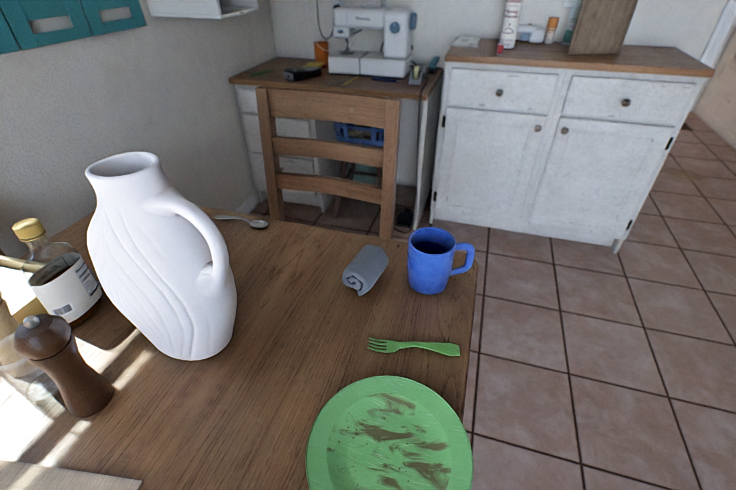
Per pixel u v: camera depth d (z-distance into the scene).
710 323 1.586
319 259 0.765
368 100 0.978
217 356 0.581
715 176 2.628
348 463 0.451
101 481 0.440
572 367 1.420
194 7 1.353
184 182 1.731
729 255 1.942
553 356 1.459
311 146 1.096
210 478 0.445
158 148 1.557
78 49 1.192
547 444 1.198
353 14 1.787
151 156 0.456
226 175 2.017
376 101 0.971
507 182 1.878
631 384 1.363
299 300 0.674
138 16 1.345
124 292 0.472
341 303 0.668
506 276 1.822
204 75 1.737
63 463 0.459
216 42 1.776
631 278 1.808
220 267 0.457
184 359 0.566
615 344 1.503
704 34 1.675
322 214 2.263
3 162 1.053
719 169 2.713
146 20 1.404
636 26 1.727
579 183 1.778
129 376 0.554
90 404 0.499
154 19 1.436
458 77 1.661
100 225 0.443
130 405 0.518
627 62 1.482
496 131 1.753
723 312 1.635
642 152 1.626
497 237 2.073
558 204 1.866
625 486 1.103
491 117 1.717
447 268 0.649
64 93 1.175
